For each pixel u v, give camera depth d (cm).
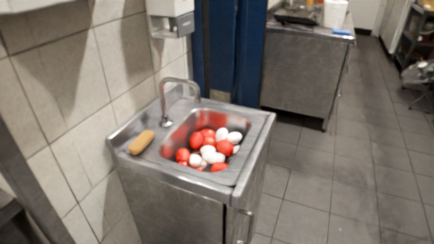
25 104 45.8
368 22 483.7
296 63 199.4
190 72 106.8
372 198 161.6
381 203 158.0
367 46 437.7
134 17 68.3
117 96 69.4
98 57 60.1
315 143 210.5
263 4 180.6
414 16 318.3
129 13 66.1
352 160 192.6
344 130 225.7
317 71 196.0
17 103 44.3
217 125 95.0
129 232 89.1
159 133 80.6
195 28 97.6
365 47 432.4
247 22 192.2
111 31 61.9
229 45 203.1
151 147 74.8
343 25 204.7
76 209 63.4
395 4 387.4
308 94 208.9
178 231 79.8
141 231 91.7
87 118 61.2
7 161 44.3
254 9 185.0
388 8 431.4
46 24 46.1
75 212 63.2
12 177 45.8
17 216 63.0
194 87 71.3
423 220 146.0
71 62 53.3
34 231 63.5
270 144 209.8
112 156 71.6
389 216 149.5
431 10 271.0
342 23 193.5
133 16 67.8
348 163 189.9
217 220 67.4
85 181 64.6
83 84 57.7
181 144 87.9
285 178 178.2
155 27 76.4
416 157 194.2
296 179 177.2
